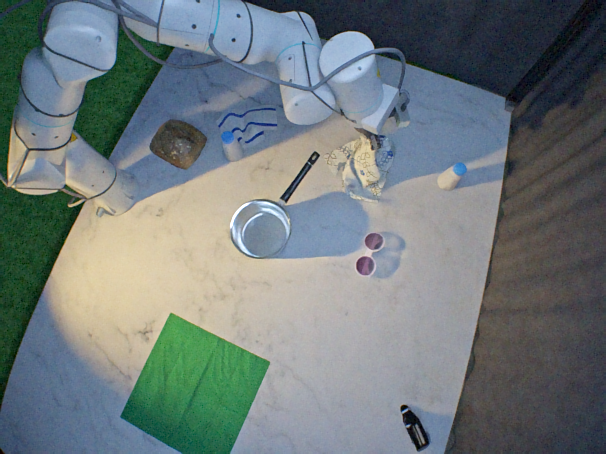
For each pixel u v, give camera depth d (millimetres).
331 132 1101
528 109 1013
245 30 530
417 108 1133
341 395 874
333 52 544
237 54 560
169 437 834
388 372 892
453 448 822
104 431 833
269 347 908
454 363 899
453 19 965
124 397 862
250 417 856
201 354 899
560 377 563
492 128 1116
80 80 442
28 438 811
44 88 446
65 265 963
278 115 1118
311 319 931
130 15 424
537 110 967
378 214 1021
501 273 912
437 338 918
